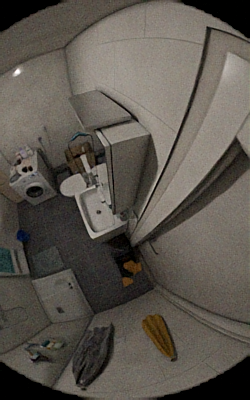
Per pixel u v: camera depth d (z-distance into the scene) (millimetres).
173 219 670
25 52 283
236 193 262
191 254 599
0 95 774
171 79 198
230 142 163
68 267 1846
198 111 203
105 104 453
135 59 234
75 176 2088
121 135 385
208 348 178
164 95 251
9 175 1719
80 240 2066
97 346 527
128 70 295
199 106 193
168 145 345
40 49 399
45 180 1956
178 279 886
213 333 275
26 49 232
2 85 670
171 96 234
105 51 304
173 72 179
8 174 1689
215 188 336
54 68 943
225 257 353
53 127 1794
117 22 123
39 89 1110
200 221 461
